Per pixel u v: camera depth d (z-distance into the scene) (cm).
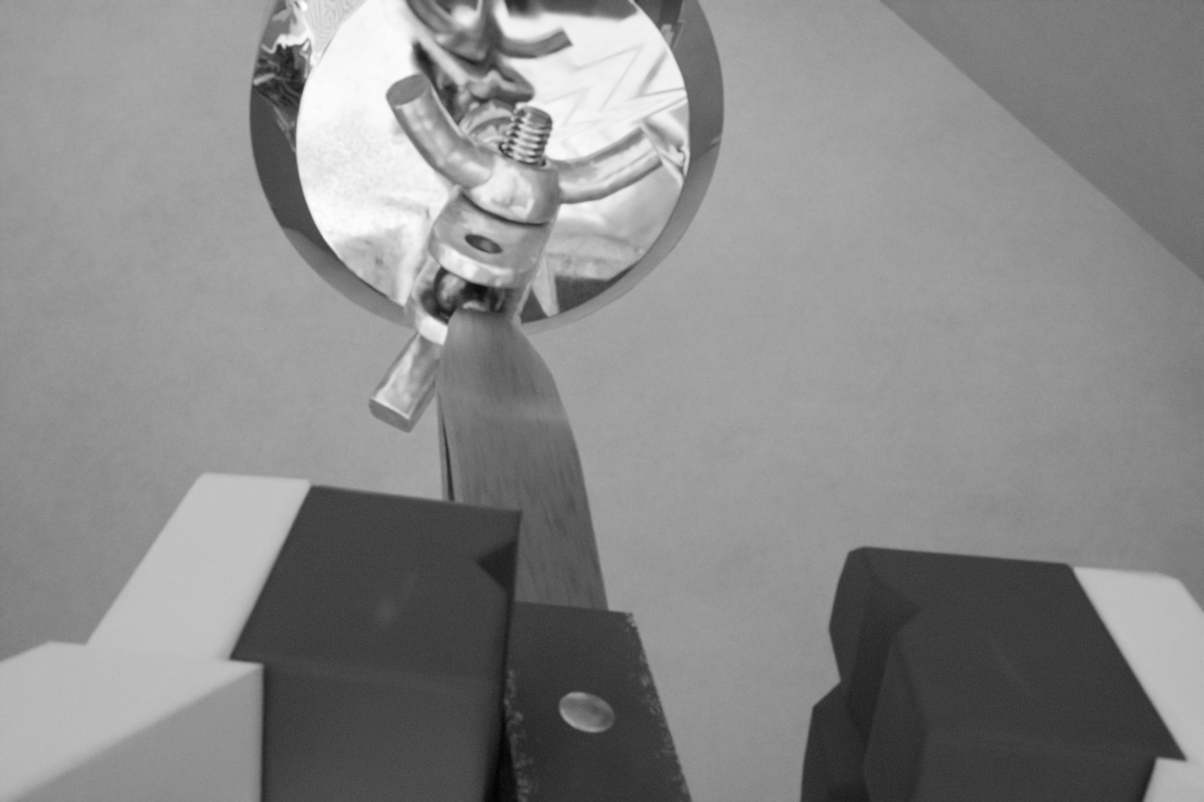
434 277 12.0
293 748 5.0
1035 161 28.4
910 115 29.0
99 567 27.9
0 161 30.7
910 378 27.4
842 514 26.8
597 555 8.7
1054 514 26.4
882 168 28.7
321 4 14.3
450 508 6.1
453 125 12.1
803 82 29.4
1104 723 5.1
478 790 5.1
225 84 30.7
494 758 6.3
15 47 31.5
